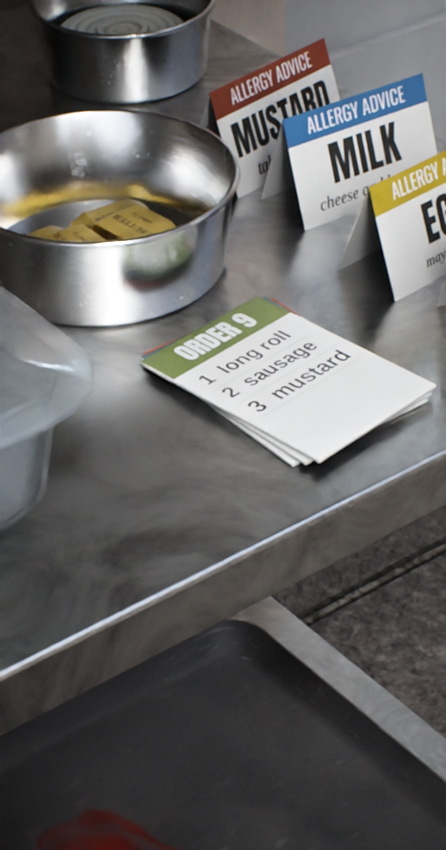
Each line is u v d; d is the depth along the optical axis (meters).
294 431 0.816
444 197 0.920
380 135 0.976
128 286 0.879
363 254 0.938
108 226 0.934
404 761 1.206
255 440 0.823
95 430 0.831
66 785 1.214
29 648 0.722
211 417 0.837
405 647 1.503
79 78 1.069
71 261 0.868
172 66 1.067
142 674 1.277
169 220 0.936
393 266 0.905
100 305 0.884
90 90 1.071
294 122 0.949
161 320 0.899
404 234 0.907
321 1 1.765
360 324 0.893
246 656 1.301
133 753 1.235
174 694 1.277
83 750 1.238
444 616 1.531
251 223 0.969
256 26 1.355
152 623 0.749
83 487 0.799
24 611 0.738
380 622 1.527
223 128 0.978
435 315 0.898
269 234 0.960
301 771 1.219
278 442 0.814
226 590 0.767
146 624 0.747
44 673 0.724
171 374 0.852
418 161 0.991
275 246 0.951
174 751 1.235
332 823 1.184
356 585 1.567
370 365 0.855
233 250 0.948
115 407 0.844
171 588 0.748
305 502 0.788
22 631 0.729
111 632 0.737
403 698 1.459
